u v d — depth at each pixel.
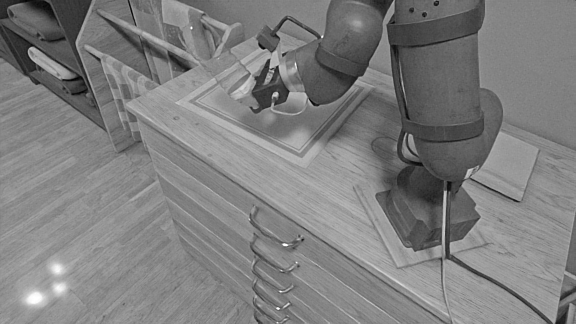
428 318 0.602
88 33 1.465
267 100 0.608
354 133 0.840
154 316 1.315
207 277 1.433
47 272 1.413
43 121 2.050
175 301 1.358
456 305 0.556
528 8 0.750
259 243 0.882
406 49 0.361
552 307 0.562
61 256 1.464
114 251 1.492
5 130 1.980
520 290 0.580
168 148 0.896
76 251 1.484
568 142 0.851
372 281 0.647
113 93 1.533
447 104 0.365
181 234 1.304
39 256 1.459
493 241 0.645
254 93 0.603
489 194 0.725
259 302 1.180
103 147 1.925
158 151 0.953
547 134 0.871
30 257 1.454
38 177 1.754
